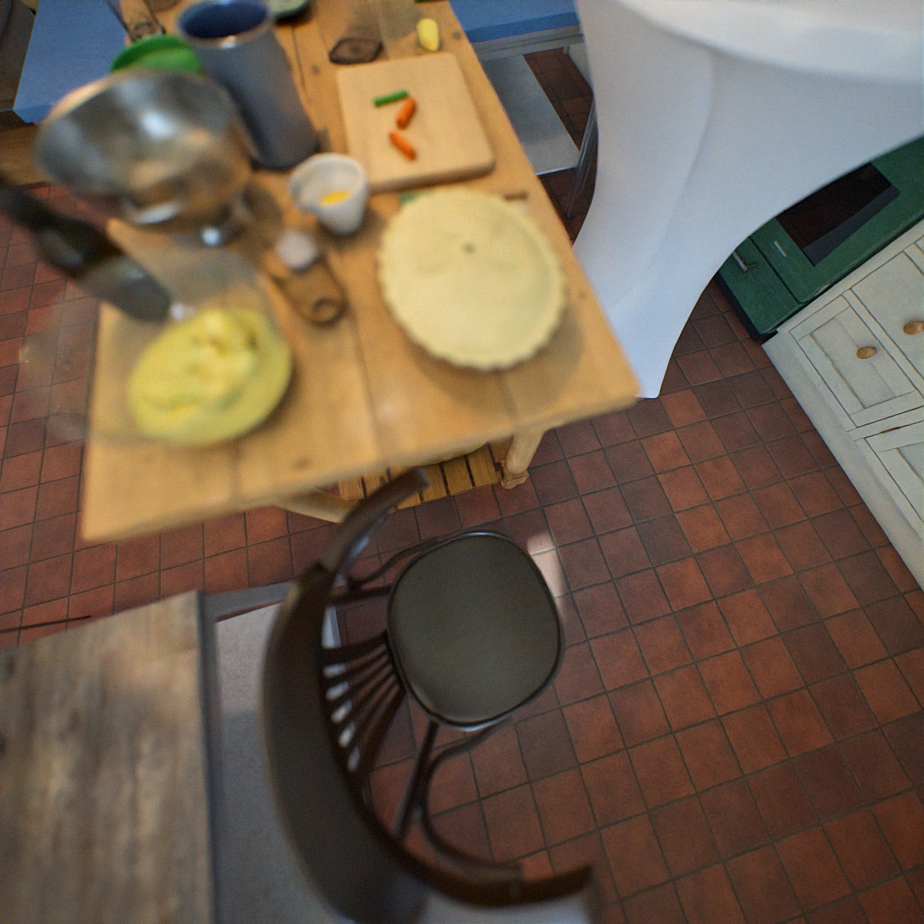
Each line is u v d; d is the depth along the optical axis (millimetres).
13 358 1514
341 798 424
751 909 917
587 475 1309
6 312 1597
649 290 895
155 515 384
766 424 1366
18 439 1388
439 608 755
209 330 386
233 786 836
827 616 1142
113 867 430
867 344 1093
